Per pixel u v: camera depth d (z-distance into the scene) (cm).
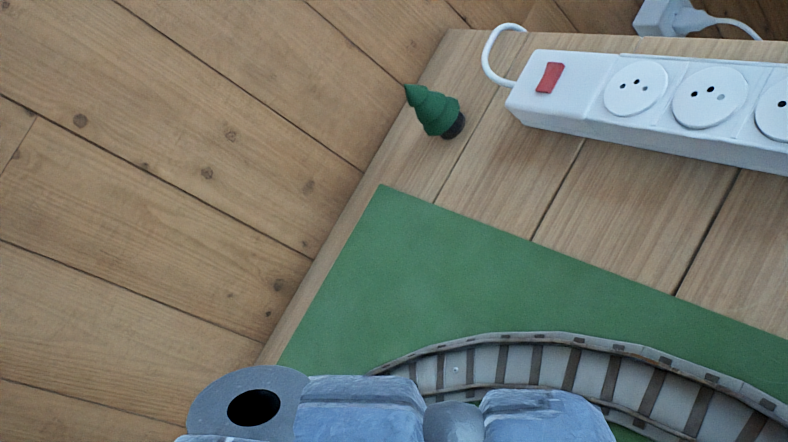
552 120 54.0
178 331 66.2
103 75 55.9
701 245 44.0
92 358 61.7
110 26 55.3
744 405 36.9
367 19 69.6
